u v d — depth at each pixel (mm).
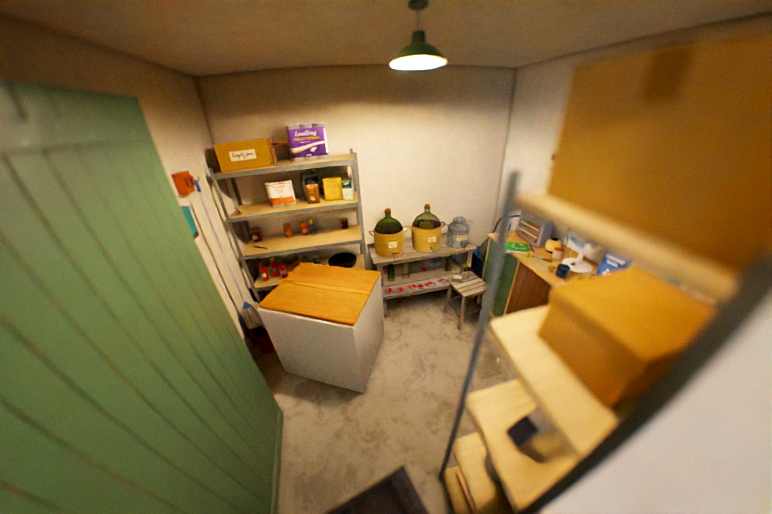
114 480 453
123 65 1080
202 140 1848
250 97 1943
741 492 149
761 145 181
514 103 2358
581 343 492
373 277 1956
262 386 1462
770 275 158
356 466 1443
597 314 464
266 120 2054
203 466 754
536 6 947
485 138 2525
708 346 204
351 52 1622
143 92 1219
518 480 636
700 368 211
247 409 1190
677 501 196
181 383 754
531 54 1728
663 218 279
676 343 381
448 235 2669
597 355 456
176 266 852
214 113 1939
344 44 1439
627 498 249
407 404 1791
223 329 1126
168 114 1435
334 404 1817
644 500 229
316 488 1343
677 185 258
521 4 936
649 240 293
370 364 1989
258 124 2056
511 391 880
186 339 832
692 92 227
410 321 2567
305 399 1859
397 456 1484
